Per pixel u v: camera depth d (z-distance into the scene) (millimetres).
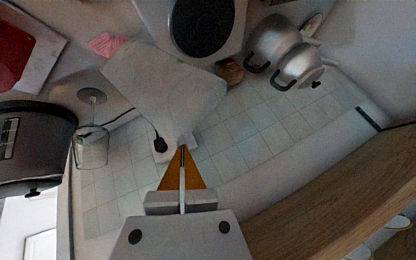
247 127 406
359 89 400
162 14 181
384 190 152
